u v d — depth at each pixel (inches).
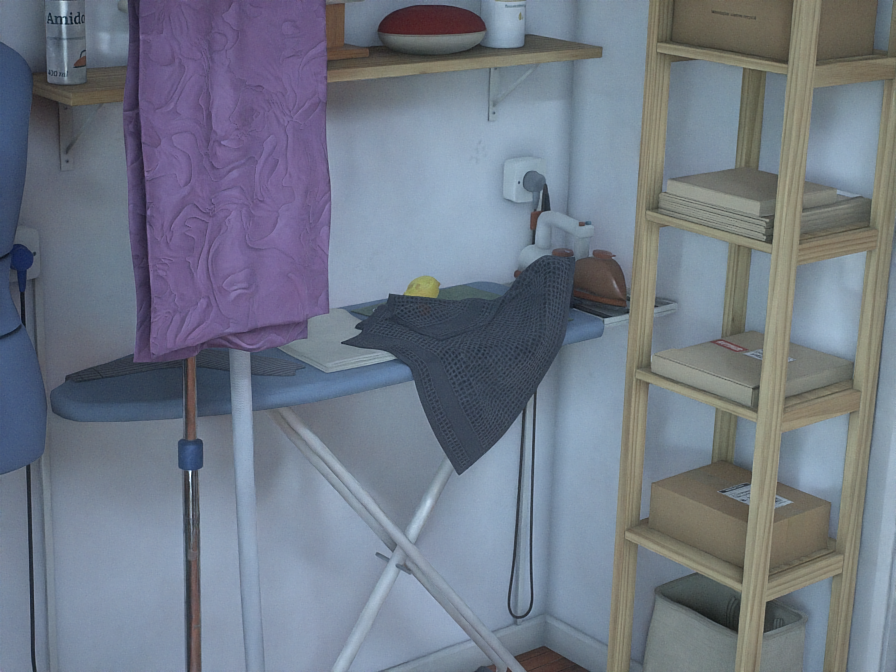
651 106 113.04
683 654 122.00
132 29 84.68
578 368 141.45
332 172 123.63
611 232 135.87
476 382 115.42
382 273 128.87
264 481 126.64
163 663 124.89
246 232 90.38
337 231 125.22
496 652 130.98
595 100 134.82
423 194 129.49
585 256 129.02
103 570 119.60
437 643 142.30
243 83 88.29
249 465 100.31
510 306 121.38
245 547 102.06
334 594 133.75
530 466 144.12
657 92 113.02
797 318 122.76
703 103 126.26
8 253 93.26
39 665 118.19
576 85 136.18
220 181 89.01
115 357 115.98
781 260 106.72
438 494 124.46
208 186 88.28
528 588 147.68
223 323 91.07
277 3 88.25
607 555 142.48
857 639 122.54
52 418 114.07
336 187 124.18
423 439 135.66
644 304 117.30
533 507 145.58
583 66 135.23
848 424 120.79
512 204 135.49
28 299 110.79
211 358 110.79
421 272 131.27
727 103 124.49
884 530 119.17
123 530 119.83
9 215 90.65
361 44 122.47
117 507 119.05
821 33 105.54
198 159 87.17
